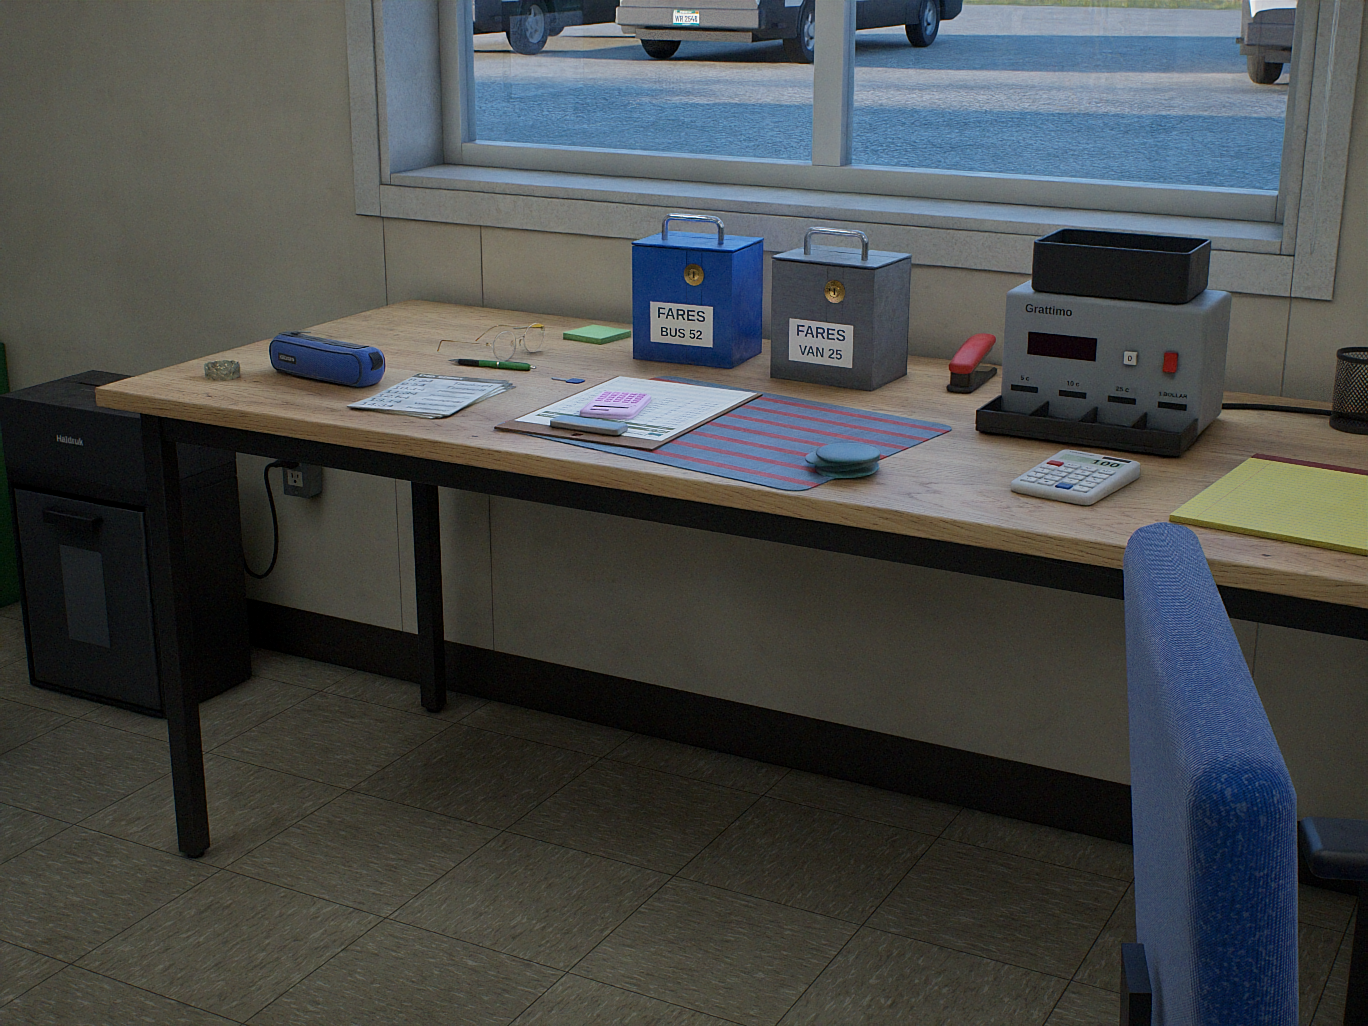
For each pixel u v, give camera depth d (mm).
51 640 3386
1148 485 2136
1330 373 2531
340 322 3014
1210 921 936
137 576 3234
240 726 3281
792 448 2280
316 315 3351
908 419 2416
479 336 2912
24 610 3403
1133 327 2311
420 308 3126
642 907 2676
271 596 3590
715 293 2674
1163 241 2396
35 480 3296
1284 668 2671
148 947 2569
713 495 2151
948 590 2894
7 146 3606
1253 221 2680
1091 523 1999
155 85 3388
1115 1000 2445
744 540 3047
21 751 3180
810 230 2592
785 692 3087
